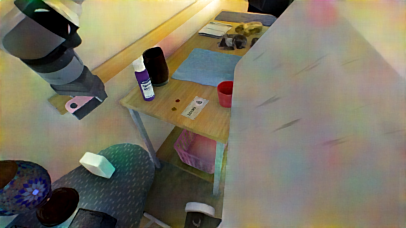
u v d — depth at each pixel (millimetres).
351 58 60
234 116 94
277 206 51
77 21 297
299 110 64
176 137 1489
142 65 777
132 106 899
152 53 947
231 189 68
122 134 1057
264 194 57
